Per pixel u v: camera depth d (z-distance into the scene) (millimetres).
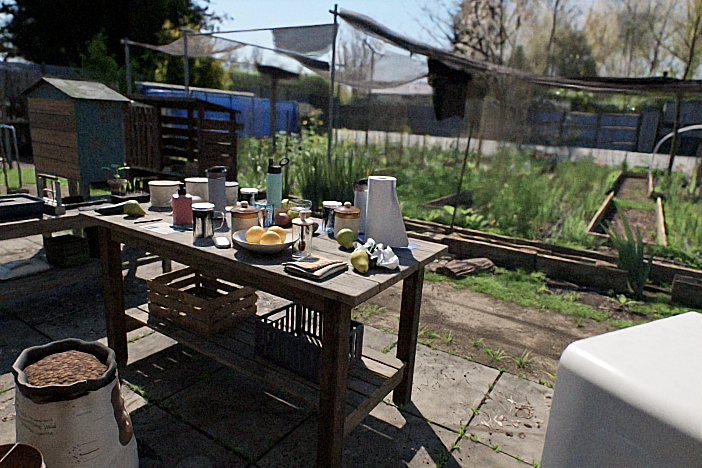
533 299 3527
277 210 2266
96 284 3306
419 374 2394
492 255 4361
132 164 6276
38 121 3740
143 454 1727
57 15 18685
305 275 1485
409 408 2104
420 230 4983
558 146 16543
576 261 4011
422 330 2822
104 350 1550
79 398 1367
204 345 2083
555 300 3516
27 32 18243
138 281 3418
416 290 1978
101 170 3641
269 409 2038
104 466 1424
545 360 2635
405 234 1892
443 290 3619
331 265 1530
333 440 1579
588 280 3970
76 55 18280
